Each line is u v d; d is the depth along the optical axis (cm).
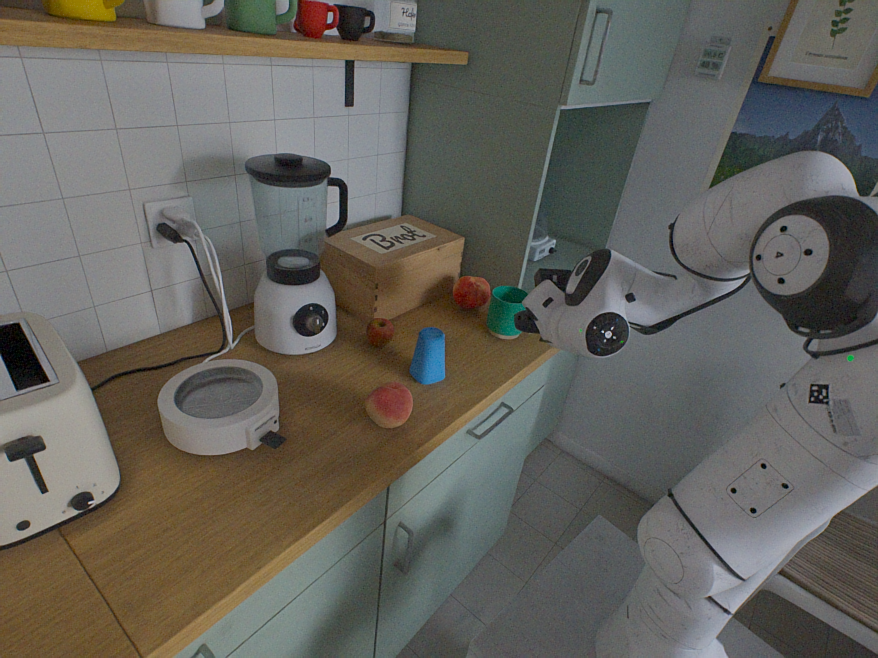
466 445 107.8
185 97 89.4
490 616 153.2
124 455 76.8
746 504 51.2
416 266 118.9
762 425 51.0
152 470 75.1
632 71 124.9
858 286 39.7
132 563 62.9
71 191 82.1
